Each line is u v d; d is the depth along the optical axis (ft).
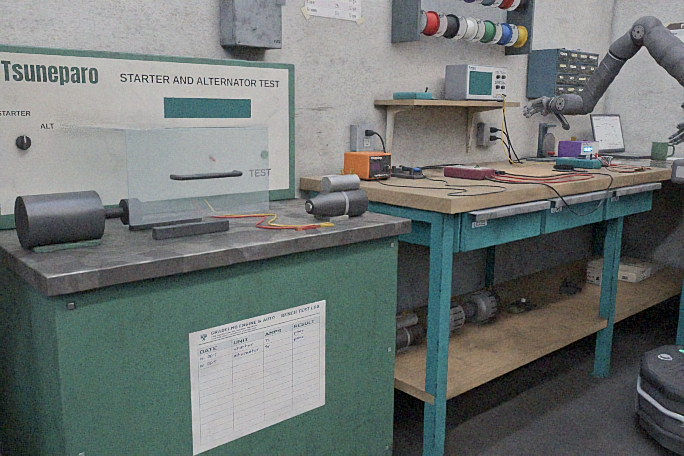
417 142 9.004
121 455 4.380
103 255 4.337
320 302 5.412
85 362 4.114
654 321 11.408
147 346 4.392
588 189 7.607
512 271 11.147
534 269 11.632
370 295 5.815
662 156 10.731
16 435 5.186
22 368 4.764
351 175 5.933
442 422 6.510
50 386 4.216
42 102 5.229
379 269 5.845
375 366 6.003
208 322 4.694
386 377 6.132
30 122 5.190
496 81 9.114
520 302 9.210
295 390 5.367
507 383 8.751
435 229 6.135
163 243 4.738
